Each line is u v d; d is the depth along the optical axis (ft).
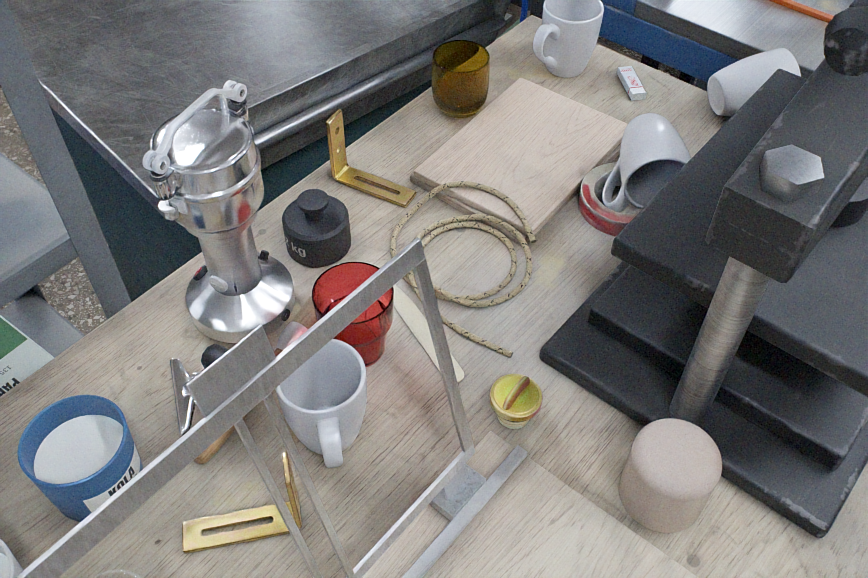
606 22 4.587
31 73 2.687
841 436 2.621
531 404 2.734
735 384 2.745
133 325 3.096
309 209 3.141
